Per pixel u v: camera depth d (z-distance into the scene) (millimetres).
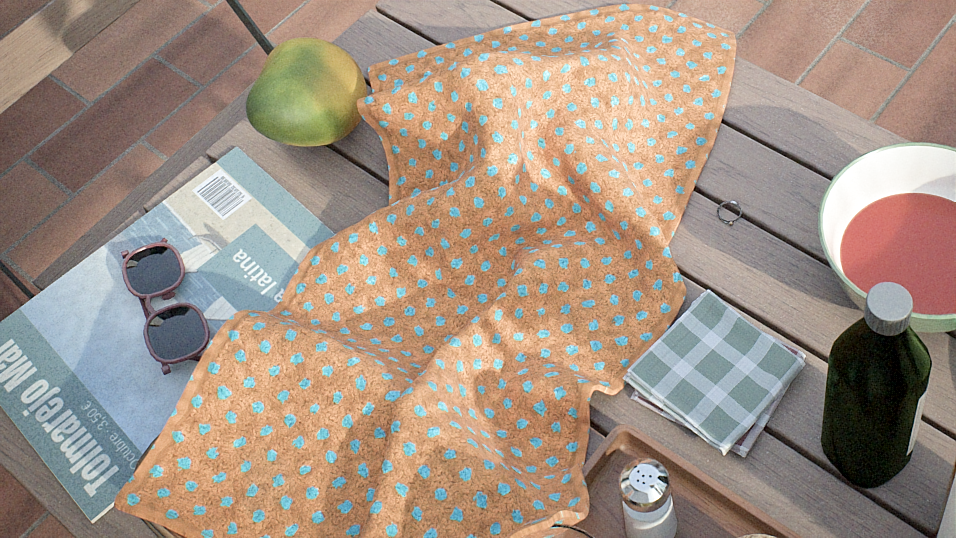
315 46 1116
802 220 1053
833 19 2179
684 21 1207
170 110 2189
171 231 1102
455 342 962
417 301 1032
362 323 1019
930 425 939
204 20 2324
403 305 1031
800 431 935
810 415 942
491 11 1242
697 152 1103
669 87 1153
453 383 943
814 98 1134
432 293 1036
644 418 953
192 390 923
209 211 1112
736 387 943
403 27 1240
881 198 1029
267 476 902
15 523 1730
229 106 1574
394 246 1049
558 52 1187
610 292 1021
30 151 2159
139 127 2171
